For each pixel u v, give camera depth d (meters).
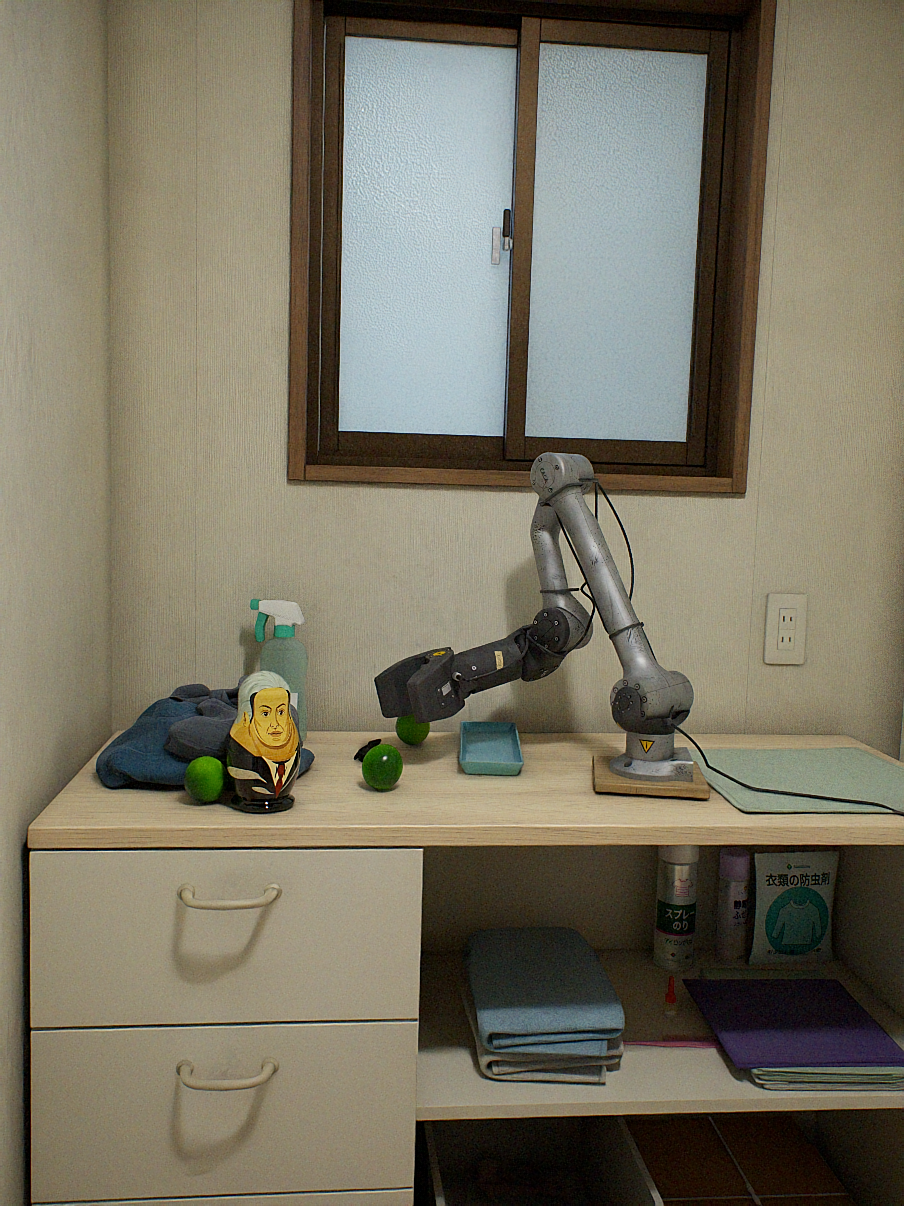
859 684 1.833
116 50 1.610
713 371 1.823
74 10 1.414
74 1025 1.256
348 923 1.275
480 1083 1.395
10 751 1.190
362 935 1.278
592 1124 1.725
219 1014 1.271
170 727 1.367
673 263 1.807
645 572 1.775
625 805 1.375
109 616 1.683
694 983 1.637
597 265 1.795
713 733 1.817
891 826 1.328
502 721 1.778
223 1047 1.276
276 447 1.695
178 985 1.263
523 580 1.756
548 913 1.800
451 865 1.774
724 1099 1.378
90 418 1.534
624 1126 1.587
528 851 1.785
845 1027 1.523
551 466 1.530
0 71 1.119
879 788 1.482
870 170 1.741
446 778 1.478
